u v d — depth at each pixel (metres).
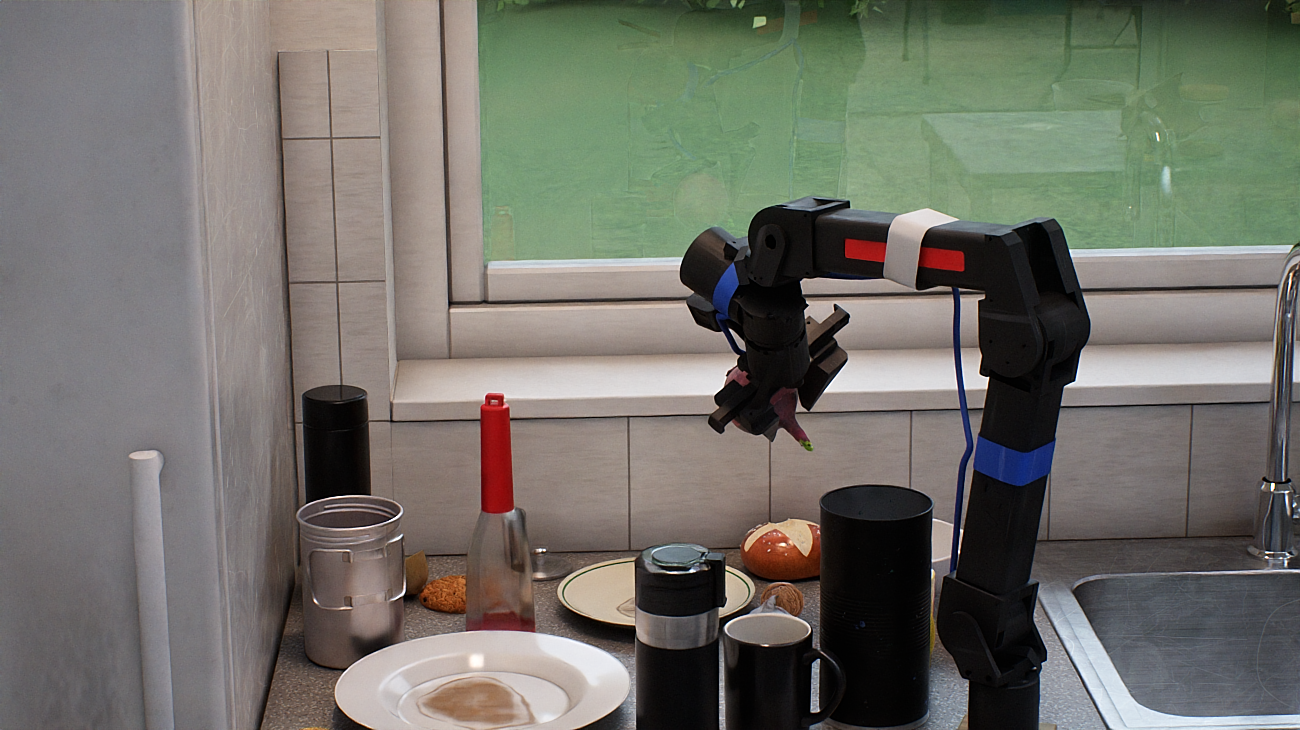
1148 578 2.748
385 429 2.793
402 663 2.483
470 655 2.508
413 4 2.842
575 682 2.449
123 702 2.150
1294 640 2.767
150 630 2.071
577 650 2.502
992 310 2.176
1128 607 2.754
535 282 2.943
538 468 2.811
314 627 2.525
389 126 2.875
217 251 2.173
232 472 2.246
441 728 2.371
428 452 2.802
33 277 2.056
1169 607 2.755
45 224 2.046
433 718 2.392
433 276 2.920
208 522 2.116
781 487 2.827
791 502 2.832
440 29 2.871
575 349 2.948
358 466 2.620
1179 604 2.755
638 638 2.266
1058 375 2.204
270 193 2.619
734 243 2.372
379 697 2.409
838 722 2.374
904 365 2.893
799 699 2.337
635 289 2.950
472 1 2.861
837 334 2.955
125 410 2.087
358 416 2.609
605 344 2.947
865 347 2.960
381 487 2.810
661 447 2.810
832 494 2.390
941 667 2.513
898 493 2.401
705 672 2.256
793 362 2.407
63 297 2.061
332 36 2.692
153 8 2.006
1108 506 2.847
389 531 2.507
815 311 2.947
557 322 2.939
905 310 2.951
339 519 2.580
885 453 2.822
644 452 2.811
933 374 2.857
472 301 2.947
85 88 2.020
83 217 2.046
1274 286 2.981
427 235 2.908
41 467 2.096
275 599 2.585
